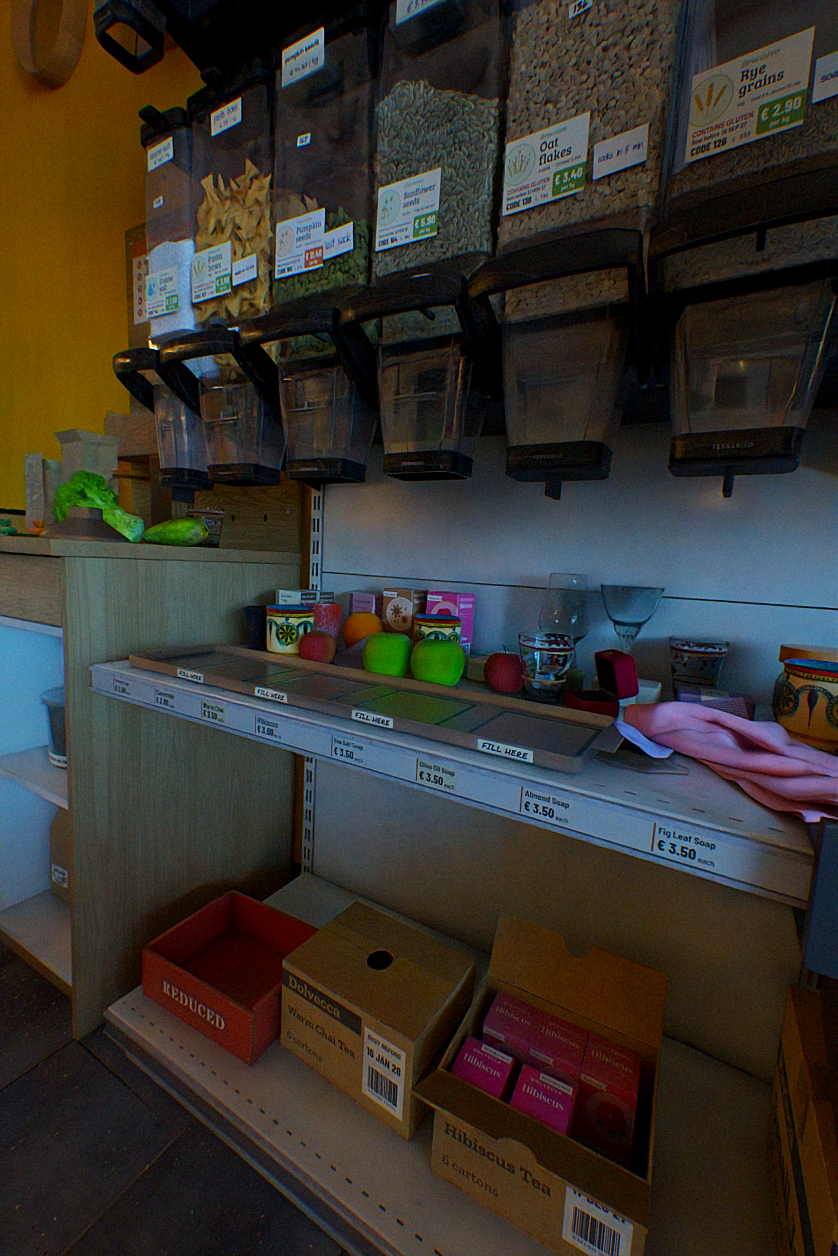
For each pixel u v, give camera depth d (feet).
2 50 5.915
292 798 4.565
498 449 3.208
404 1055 2.334
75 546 2.838
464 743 1.734
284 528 4.313
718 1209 2.195
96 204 5.333
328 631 3.251
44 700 3.822
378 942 2.873
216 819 3.882
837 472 2.412
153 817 3.440
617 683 2.205
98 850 3.155
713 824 1.315
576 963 2.585
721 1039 2.858
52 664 3.840
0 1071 2.996
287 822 4.545
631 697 2.394
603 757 1.738
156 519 4.028
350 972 2.657
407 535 3.585
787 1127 2.093
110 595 3.043
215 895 3.957
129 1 2.432
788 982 2.678
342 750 1.880
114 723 3.148
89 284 5.512
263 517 4.422
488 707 2.223
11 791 3.712
